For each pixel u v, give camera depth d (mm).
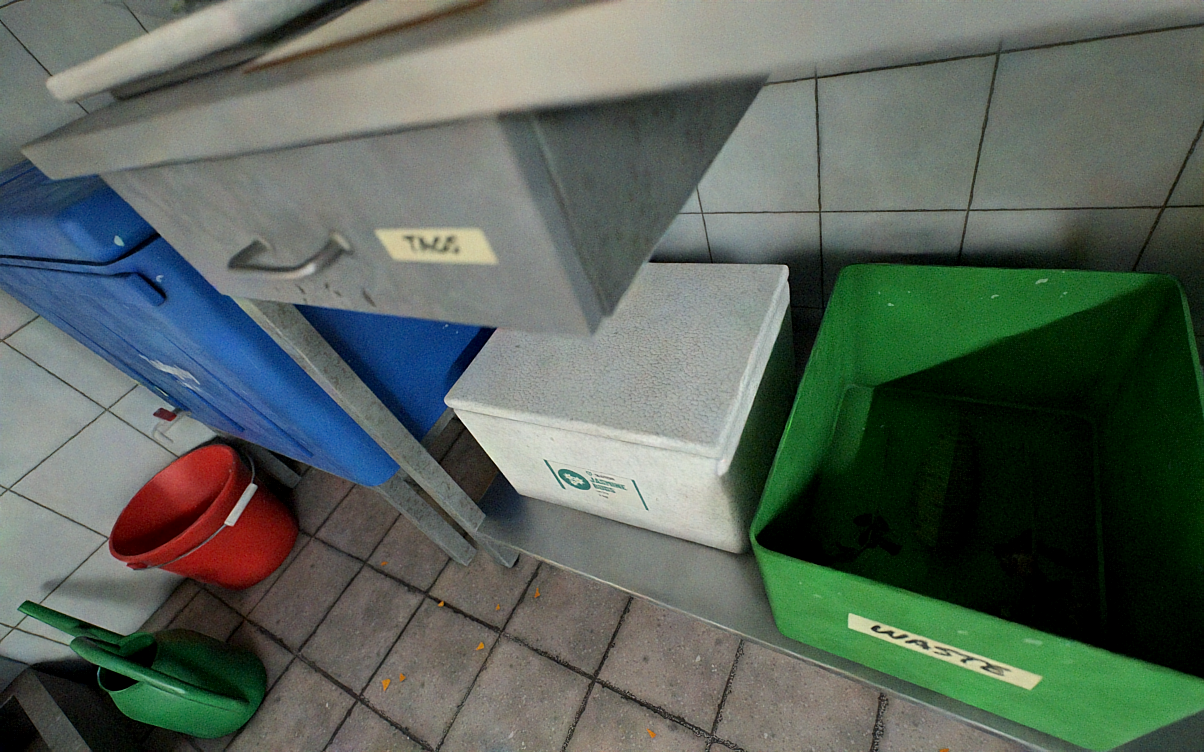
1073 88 599
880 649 554
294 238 382
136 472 1171
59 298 766
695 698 797
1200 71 546
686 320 729
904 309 738
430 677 939
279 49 299
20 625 1051
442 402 929
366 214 320
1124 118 599
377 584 1107
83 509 1105
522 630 949
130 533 1121
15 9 925
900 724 706
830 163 778
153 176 406
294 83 241
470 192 266
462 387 775
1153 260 691
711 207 924
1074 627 554
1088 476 680
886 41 134
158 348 738
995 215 732
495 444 814
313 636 1068
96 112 456
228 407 860
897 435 797
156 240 550
